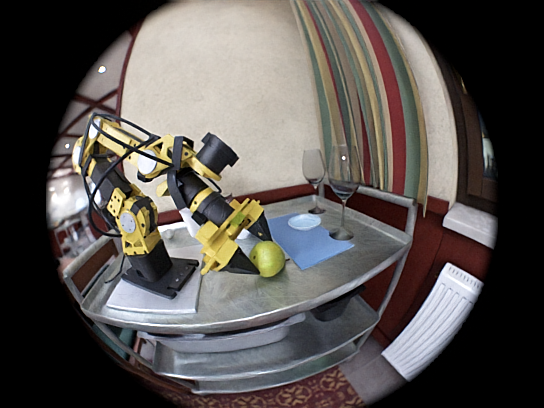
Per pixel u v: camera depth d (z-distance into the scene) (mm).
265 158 679
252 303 229
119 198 203
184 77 485
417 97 205
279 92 620
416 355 196
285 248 380
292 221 498
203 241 218
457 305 134
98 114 142
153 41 338
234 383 364
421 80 229
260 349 361
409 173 283
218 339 289
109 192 195
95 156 178
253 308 219
